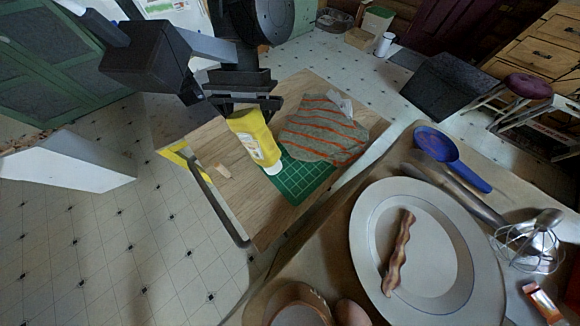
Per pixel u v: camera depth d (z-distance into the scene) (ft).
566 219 0.920
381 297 0.697
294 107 1.651
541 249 0.781
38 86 3.526
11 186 4.006
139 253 3.288
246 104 1.673
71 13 3.204
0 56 2.945
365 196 0.925
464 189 0.971
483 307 0.676
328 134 1.289
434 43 6.652
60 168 2.868
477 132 4.962
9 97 3.348
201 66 4.791
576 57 3.589
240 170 1.295
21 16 2.841
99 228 3.521
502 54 4.453
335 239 0.877
